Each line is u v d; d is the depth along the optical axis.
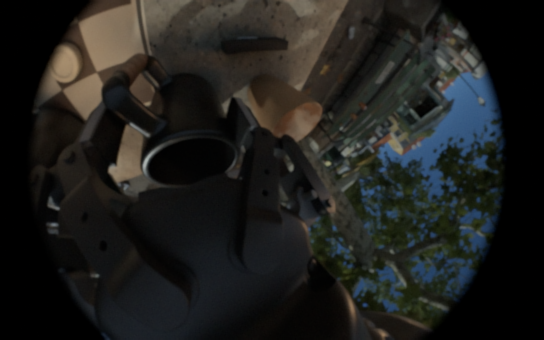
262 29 0.085
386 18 0.430
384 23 0.497
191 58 0.082
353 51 0.837
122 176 0.137
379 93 1.053
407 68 0.569
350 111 1.207
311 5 0.067
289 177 0.072
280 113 0.100
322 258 1.692
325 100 1.529
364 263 1.234
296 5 0.066
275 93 0.109
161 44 0.056
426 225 1.781
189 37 0.064
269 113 0.110
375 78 0.744
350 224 1.502
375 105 1.072
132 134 0.104
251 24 0.077
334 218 1.667
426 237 1.537
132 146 0.115
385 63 0.578
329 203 0.055
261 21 0.076
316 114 0.133
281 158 0.082
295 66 0.146
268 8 0.065
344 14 0.452
